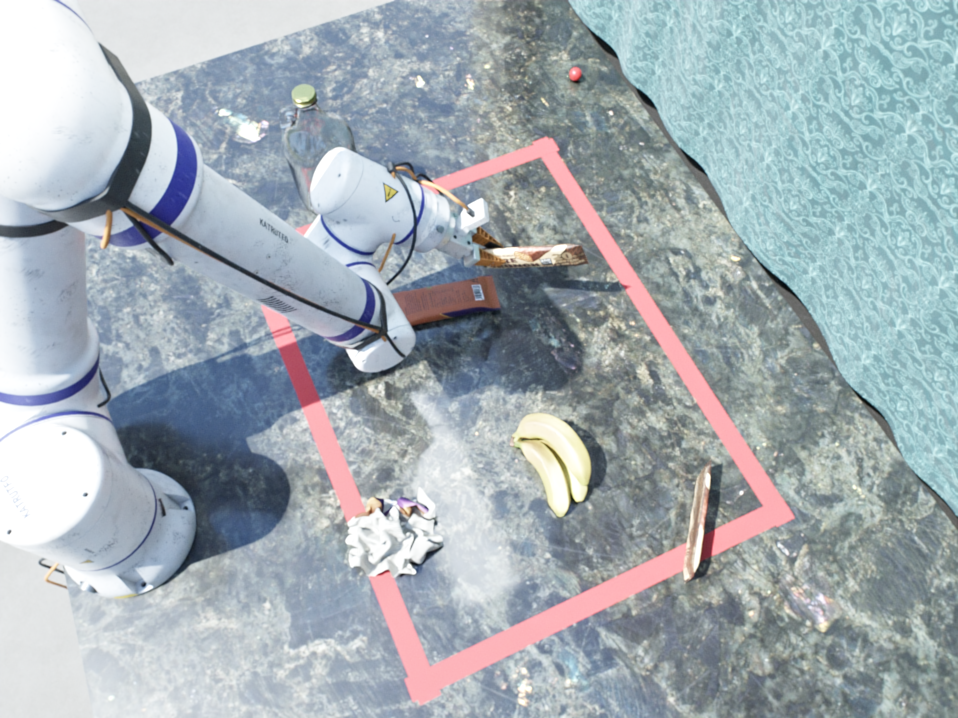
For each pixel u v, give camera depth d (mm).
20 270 827
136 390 1332
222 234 756
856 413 1293
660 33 1475
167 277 1433
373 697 1111
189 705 1110
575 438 1203
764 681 1113
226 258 731
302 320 956
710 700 1103
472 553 1199
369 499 1240
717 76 1352
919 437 1209
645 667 1123
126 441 1291
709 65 1354
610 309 1389
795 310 1490
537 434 1220
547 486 1210
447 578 1183
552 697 1107
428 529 1209
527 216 1483
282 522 1225
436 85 1638
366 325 993
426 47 1688
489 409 1306
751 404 1303
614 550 1198
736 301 1392
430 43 1693
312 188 1105
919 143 1005
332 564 1195
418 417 1302
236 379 1338
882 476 1245
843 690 1106
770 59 1212
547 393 1318
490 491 1243
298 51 1688
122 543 1059
